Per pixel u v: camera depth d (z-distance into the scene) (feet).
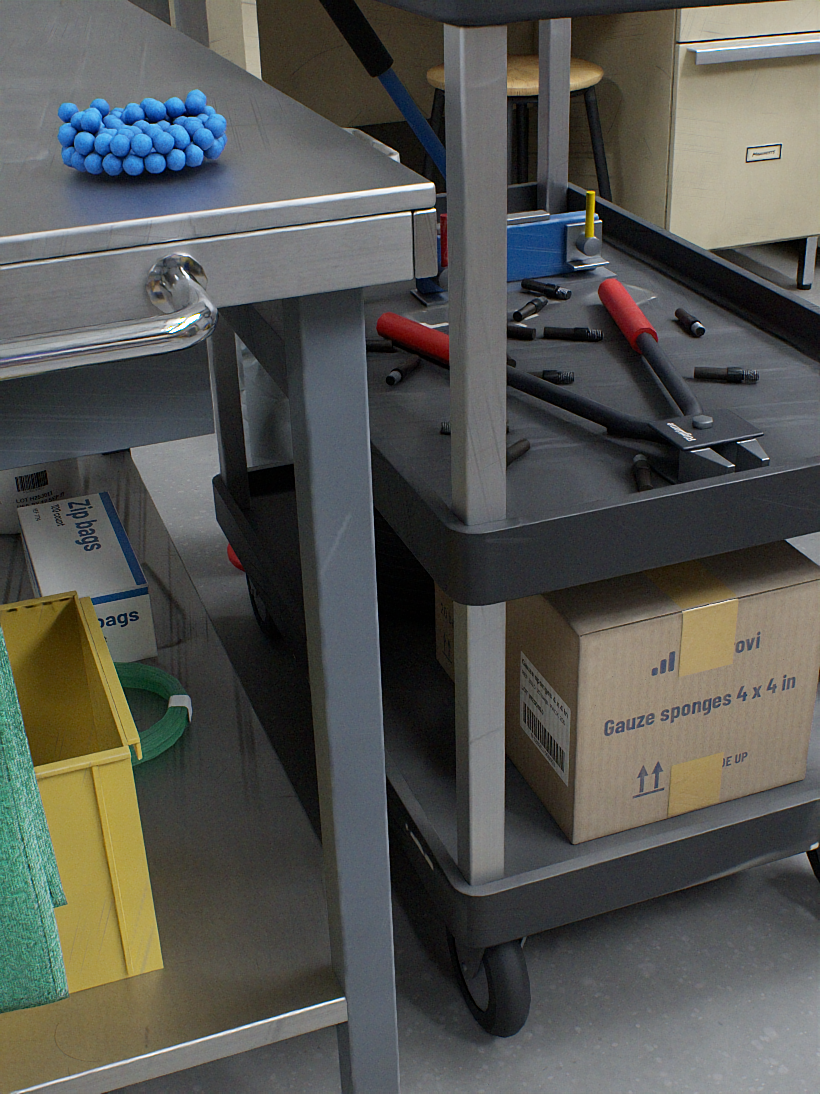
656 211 8.677
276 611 4.770
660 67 8.297
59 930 2.899
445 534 2.961
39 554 4.207
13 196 2.130
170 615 4.354
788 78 8.413
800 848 3.722
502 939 3.471
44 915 2.095
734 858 3.644
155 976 3.022
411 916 4.276
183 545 6.430
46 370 1.794
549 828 3.765
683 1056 3.766
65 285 1.989
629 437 3.585
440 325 4.368
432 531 3.034
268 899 3.225
